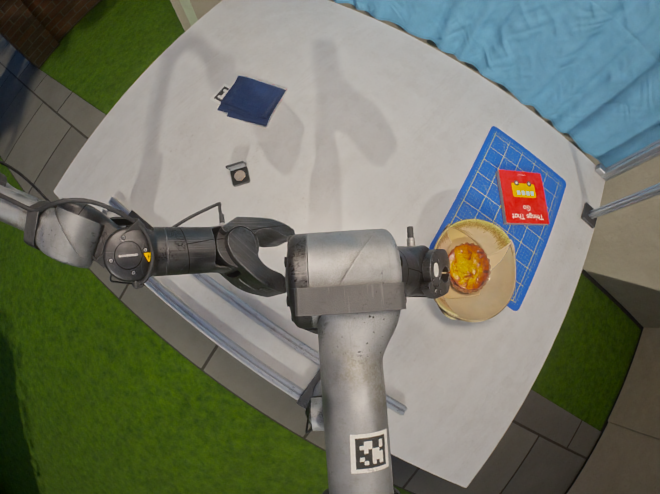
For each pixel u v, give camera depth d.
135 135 0.753
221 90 0.778
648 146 0.542
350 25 0.830
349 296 0.166
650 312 1.194
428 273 0.349
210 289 0.680
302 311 0.162
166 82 0.787
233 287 0.682
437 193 0.728
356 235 0.189
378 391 0.162
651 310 1.175
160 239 0.335
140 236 0.313
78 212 0.265
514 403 0.634
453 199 0.726
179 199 0.719
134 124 0.760
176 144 0.747
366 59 0.802
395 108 0.771
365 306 0.165
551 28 0.527
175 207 0.715
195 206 0.716
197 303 0.674
